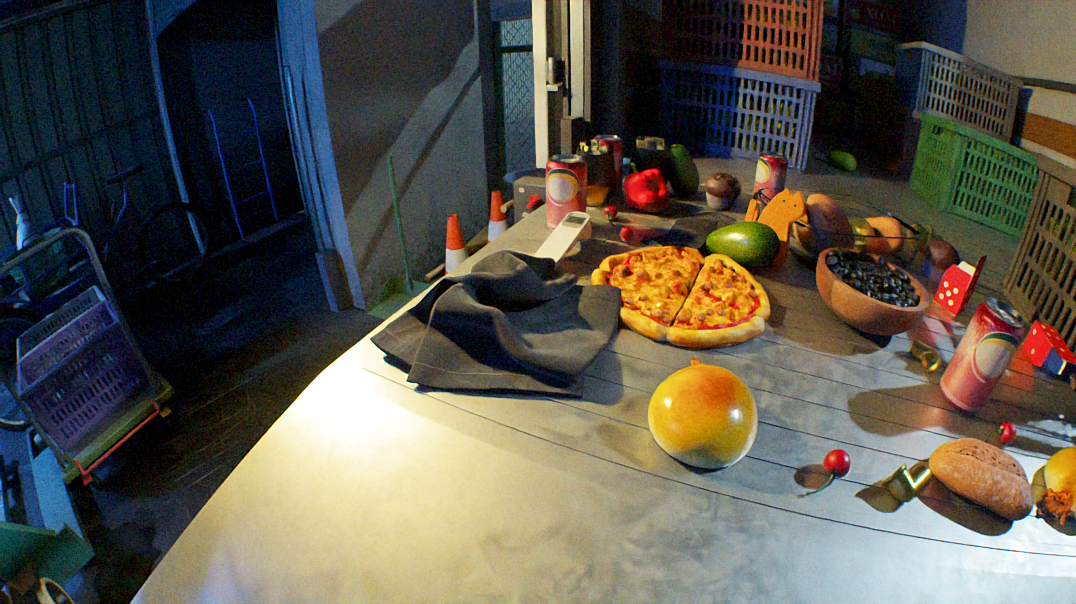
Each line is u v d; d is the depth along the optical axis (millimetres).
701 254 602
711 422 302
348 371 426
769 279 569
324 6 1291
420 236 2279
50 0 2781
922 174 1078
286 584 253
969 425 300
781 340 446
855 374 389
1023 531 183
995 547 184
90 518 892
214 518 292
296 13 1301
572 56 986
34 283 1207
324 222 1851
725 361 423
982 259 422
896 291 435
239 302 2157
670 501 292
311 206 1751
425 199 2237
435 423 366
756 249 544
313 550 276
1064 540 151
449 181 2384
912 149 1194
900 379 374
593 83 1017
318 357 1726
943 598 175
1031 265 432
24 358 878
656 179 761
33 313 1136
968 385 298
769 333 460
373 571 265
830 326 466
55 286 1337
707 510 281
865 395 361
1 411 1201
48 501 810
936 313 481
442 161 2278
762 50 1028
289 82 1436
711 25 1057
